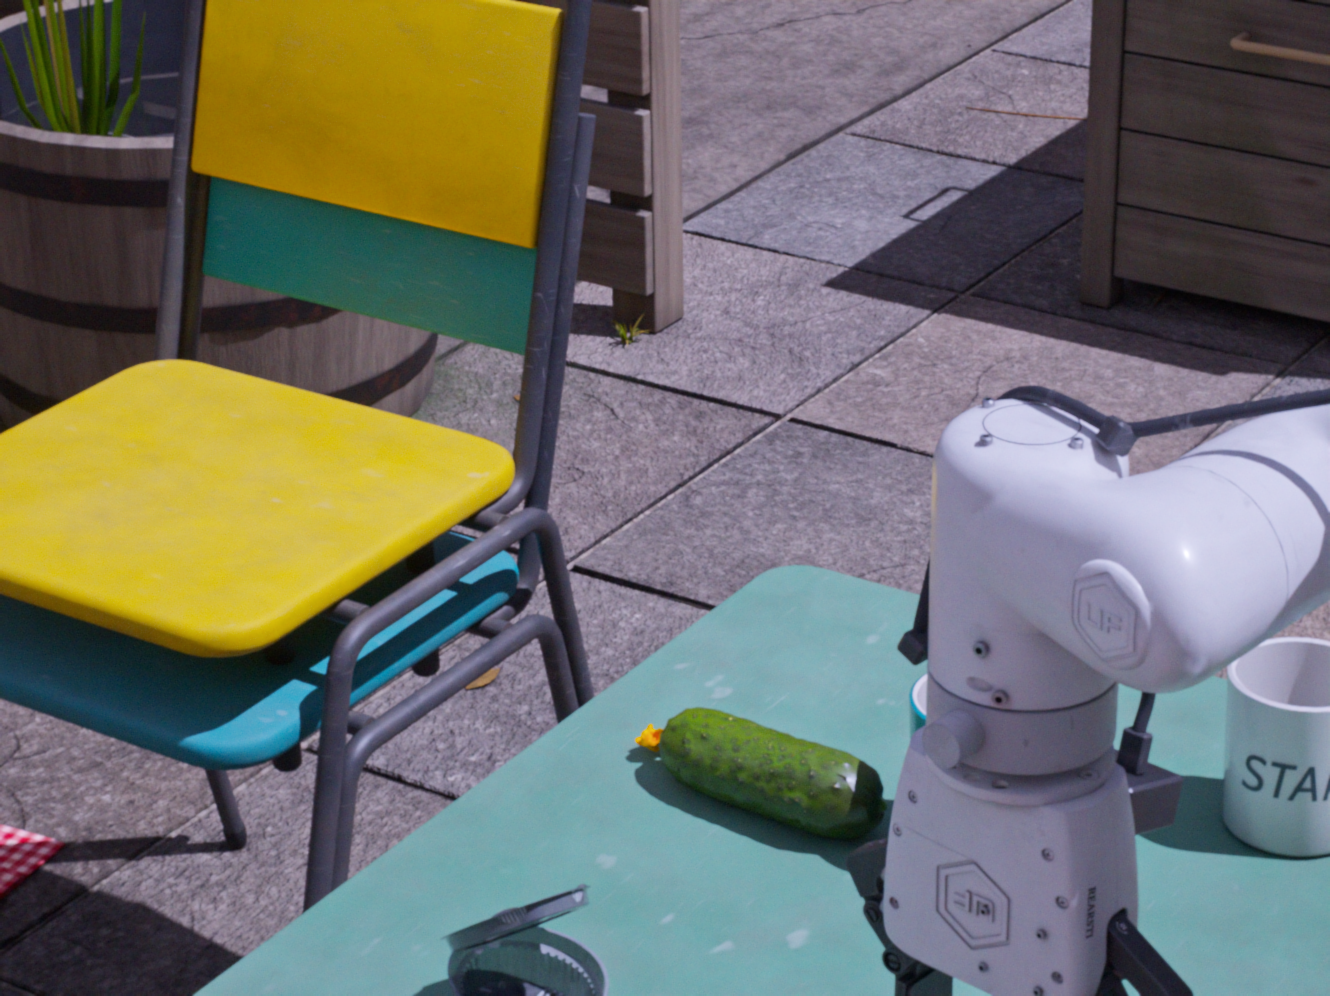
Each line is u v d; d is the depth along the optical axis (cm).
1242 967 162.7
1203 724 184.6
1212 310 428.5
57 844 312.4
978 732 125.4
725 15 547.3
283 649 249.0
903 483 382.6
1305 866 171.0
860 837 174.3
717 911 168.0
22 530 250.0
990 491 121.3
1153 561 115.3
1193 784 178.7
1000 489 121.1
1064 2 552.9
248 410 269.6
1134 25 411.8
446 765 325.5
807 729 184.8
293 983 162.7
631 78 407.7
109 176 366.0
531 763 181.8
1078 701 125.1
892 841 132.9
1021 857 127.9
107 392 273.4
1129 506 116.9
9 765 326.8
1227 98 408.5
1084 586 117.1
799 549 367.5
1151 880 170.0
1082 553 117.5
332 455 261.4
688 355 417.8
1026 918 128.8
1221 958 163.4
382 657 250.8
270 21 269.6
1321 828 170.6
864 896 138.2
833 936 165.7
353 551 245.9
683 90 512.7
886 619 196.6
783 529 372.2
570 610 265.4
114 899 304.3
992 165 479.8
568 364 416.9
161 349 280.0
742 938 165.7
